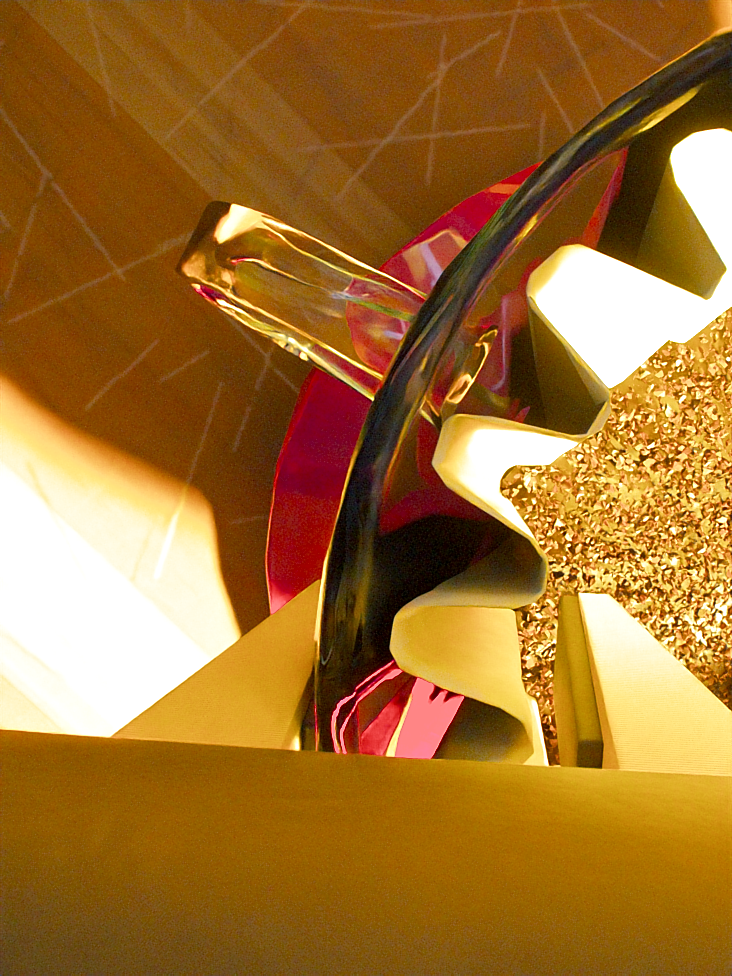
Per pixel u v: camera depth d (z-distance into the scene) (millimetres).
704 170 104
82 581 171
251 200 170
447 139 173
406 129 172
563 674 116
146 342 169
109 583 171
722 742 90
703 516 139
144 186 167
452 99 172
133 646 172
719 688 141
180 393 170
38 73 164
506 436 109
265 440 173
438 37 171
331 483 161
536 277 99
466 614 124
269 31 168
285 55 169
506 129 174
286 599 162
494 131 173
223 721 92
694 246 100
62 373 168
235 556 173
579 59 174
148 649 173
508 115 174
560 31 174
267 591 174
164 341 169
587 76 175
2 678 170
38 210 166
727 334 138
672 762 87
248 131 169
